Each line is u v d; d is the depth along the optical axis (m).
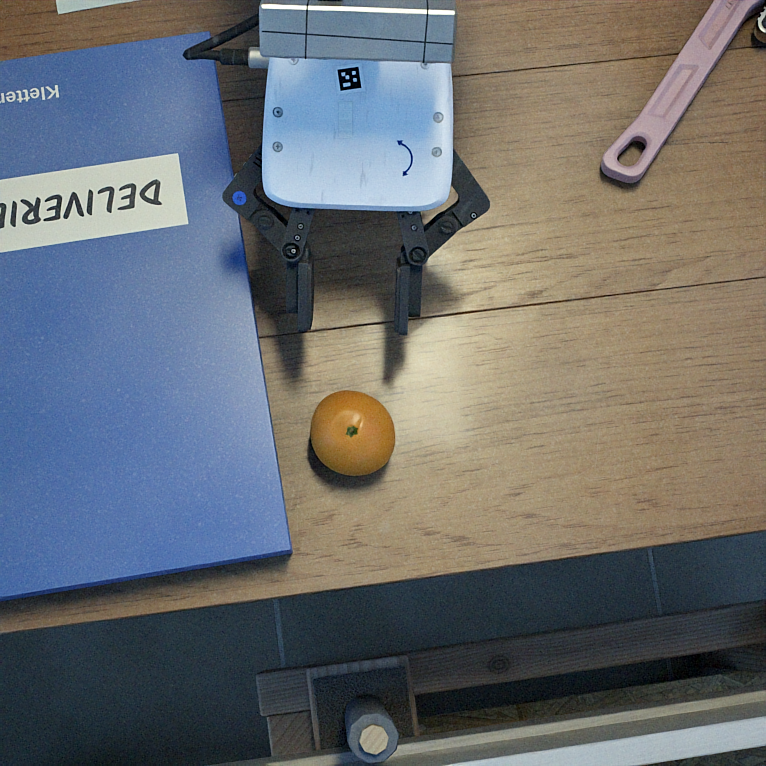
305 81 0.628
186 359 0.716
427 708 1.451
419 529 0.734
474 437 0.746
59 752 1.425
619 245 0.774
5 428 0.704
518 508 0.738
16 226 0.728
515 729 0.987
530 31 0.801
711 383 0.758
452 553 0.732
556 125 0.789
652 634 1.106
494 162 0.782
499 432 0.747
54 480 0.699
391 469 0.740
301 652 1.458
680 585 1.491
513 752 0.821
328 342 0.754
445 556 0.731
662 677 1.468
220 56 0.643
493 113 0.788
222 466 0.704
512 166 0.782
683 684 1.328
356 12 0.556
